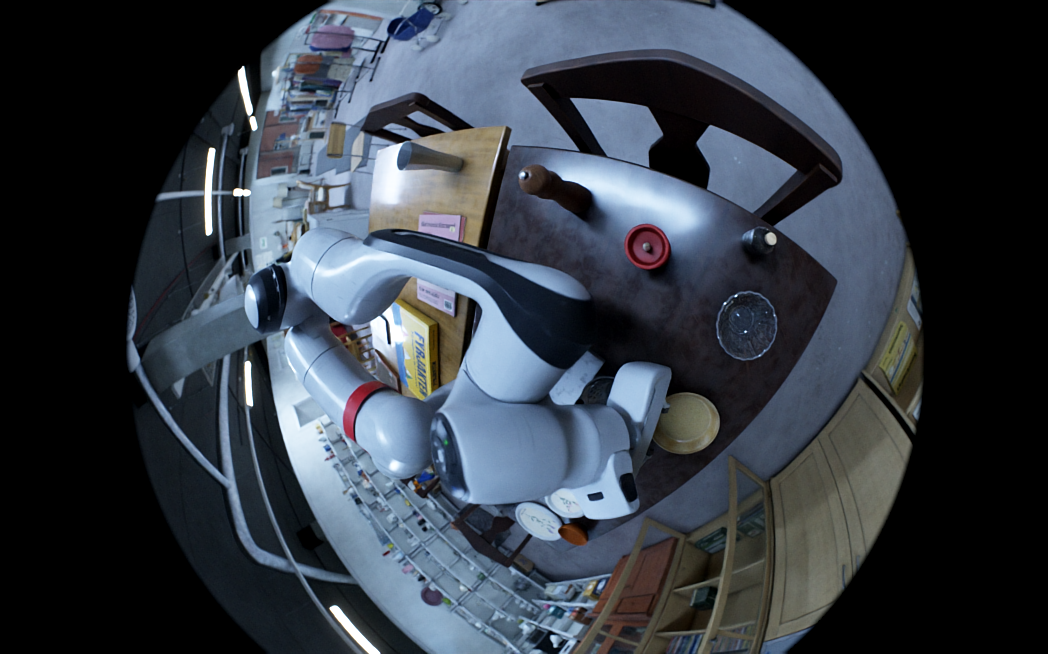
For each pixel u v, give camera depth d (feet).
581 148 1.182
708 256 0.952
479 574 9.437
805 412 2.016
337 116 8.569
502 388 0.673
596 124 2.658
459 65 3.151
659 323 1.245
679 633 1.478
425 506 12.693
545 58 2.304
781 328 0.788
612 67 0.408
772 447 2.517
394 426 0.833
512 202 1.515
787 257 0.657
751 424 2.760
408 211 2.195
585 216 1.276
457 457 0.467
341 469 12.355
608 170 1.079
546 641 4.012
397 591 7.448
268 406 17.112
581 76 0.520
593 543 6.365
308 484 10.235
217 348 2.829
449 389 1.369
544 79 0.603
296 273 0.697
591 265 1.373
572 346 0.579
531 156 1.293
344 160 8.589
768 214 0.676
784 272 0.696
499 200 1.567
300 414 15.347
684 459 1.371
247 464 6.735
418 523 10.926
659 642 1.669
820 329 1.658
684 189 0.889
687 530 4.038
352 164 4.956
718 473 3.319
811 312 0.633
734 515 1.986
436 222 1.948
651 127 2.229
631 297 1.297
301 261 0.665
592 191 1.187
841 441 1.147
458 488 0.477
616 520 1.965
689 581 2.850
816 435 1.850
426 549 9.669
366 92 5.696
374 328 3.708
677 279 1.101
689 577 2.942
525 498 0.532
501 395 0.689
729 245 0.858
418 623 6.169
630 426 0.847
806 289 0.626
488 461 0.473
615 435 0.686
